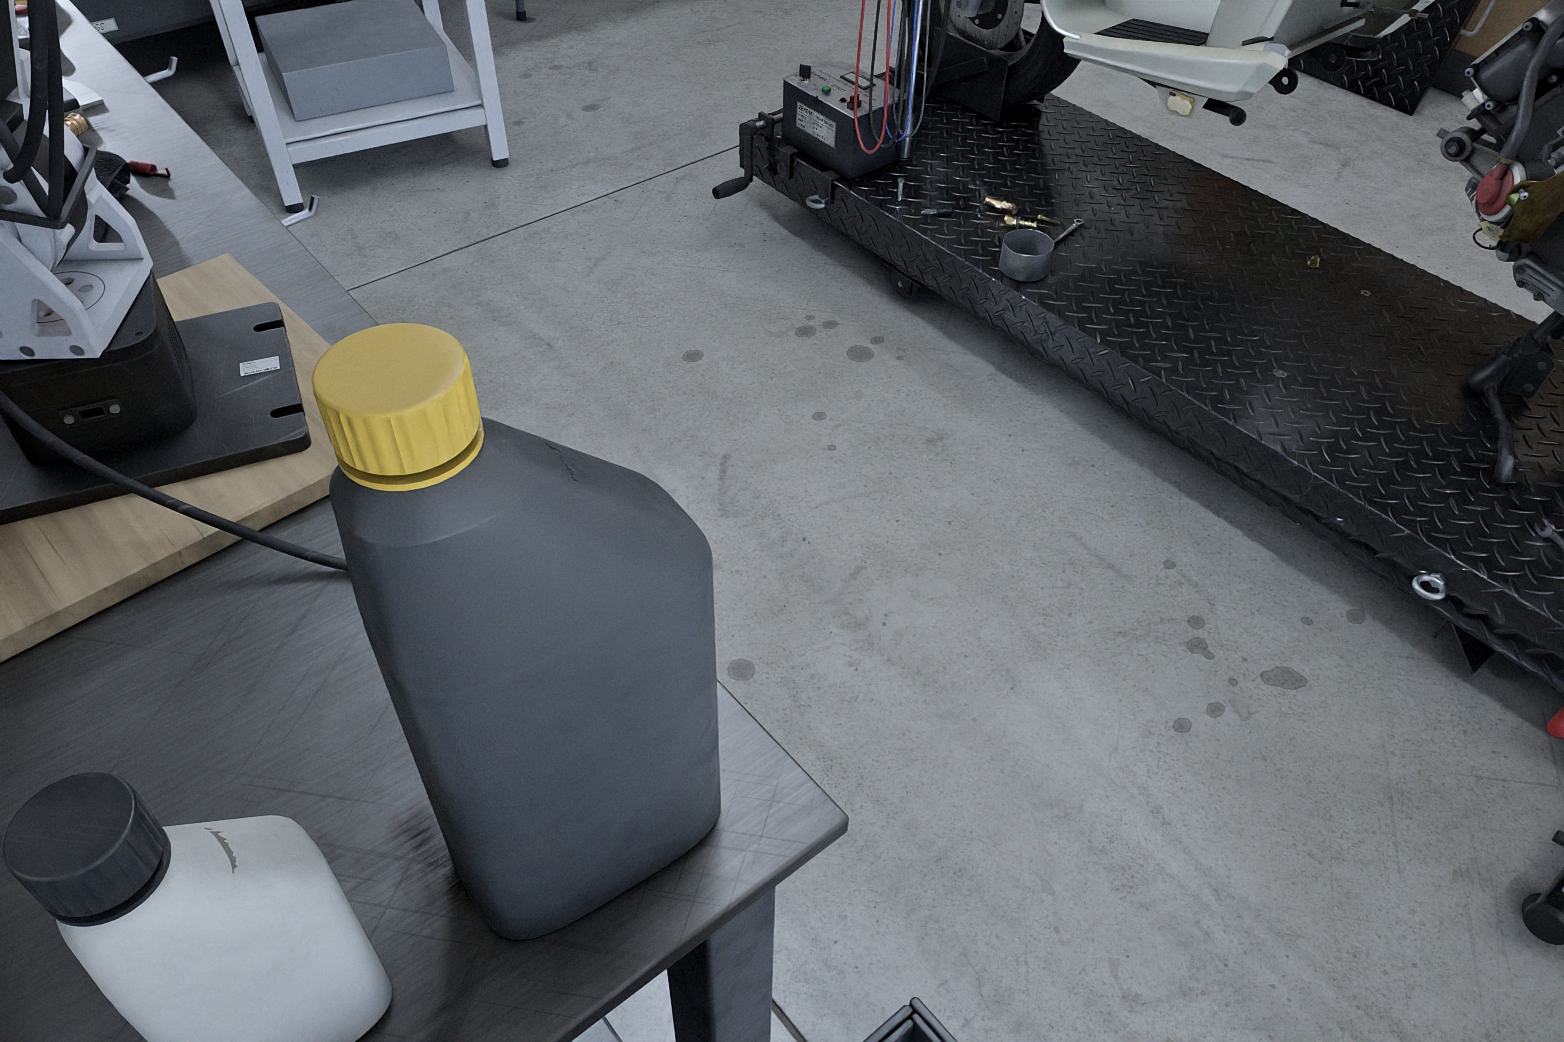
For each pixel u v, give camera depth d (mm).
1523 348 1652
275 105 2383
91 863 275
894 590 1672
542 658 319
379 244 2292
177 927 303
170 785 464
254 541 534
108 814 284
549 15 3103
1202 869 1370
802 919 1316
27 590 515
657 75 2856
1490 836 1409
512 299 2168
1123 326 1825
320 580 542
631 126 2664
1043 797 1435
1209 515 1795
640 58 2924
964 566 1709
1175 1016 1247
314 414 604
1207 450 1719
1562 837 1257
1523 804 1441
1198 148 2643
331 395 261
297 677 502
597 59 2914
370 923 425
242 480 568
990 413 1959
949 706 1530
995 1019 1241
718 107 2741
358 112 2368
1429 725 1523
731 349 2072
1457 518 1532
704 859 445
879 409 1961
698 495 1804
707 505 1789
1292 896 1348
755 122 2288
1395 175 2572
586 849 396
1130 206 2087
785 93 2152
